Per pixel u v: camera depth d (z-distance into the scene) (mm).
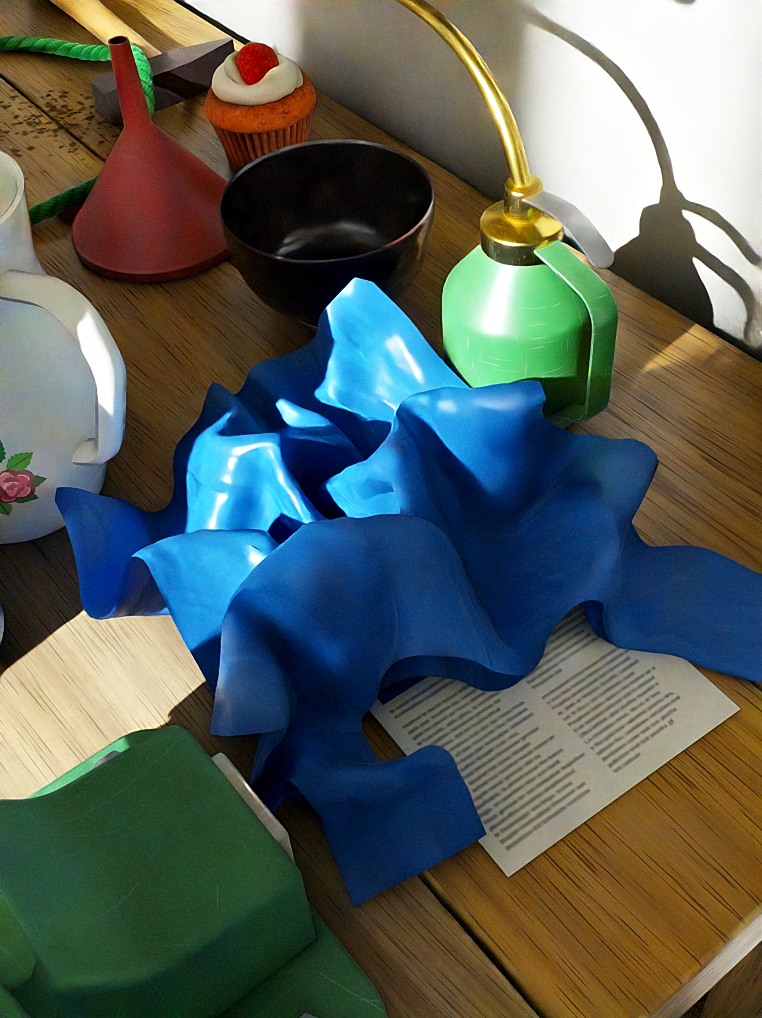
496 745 496
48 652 543
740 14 568
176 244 724
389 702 513
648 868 457
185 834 398
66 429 542
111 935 366
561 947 439
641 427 619
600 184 705
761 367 645
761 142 595
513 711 507
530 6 679
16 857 371
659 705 504
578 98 684
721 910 445
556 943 440
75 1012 345
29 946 321
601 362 555
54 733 513
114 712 519
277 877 388
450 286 588
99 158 832
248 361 674
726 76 592
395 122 846
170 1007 383
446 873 460
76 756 505
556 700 509
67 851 389
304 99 772
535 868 459
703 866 457
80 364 547
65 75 913
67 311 472
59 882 373
